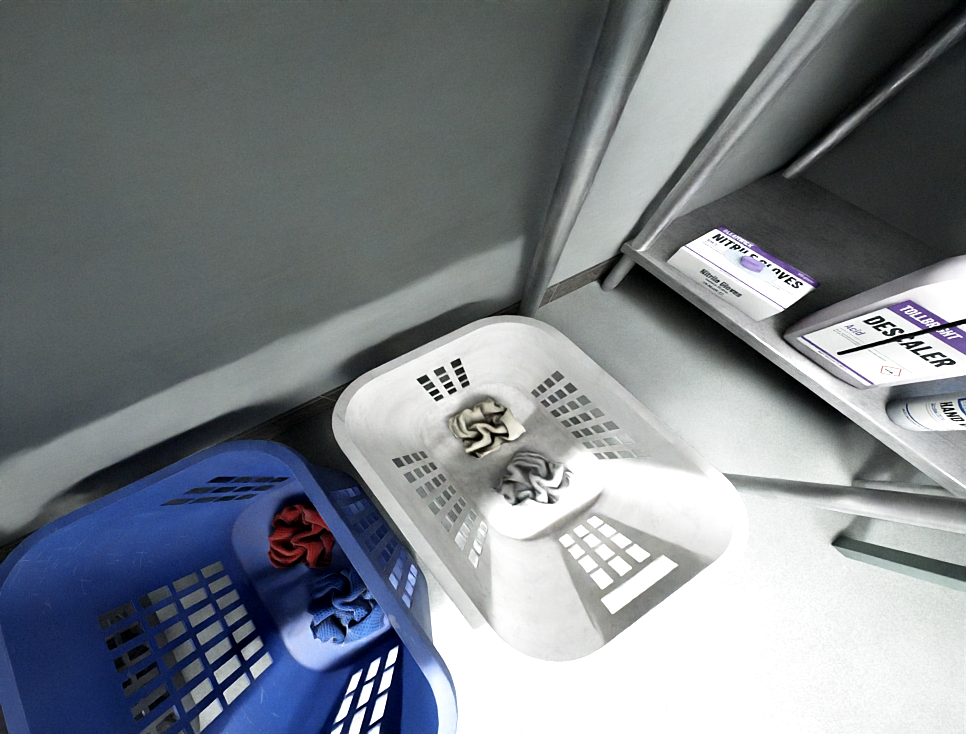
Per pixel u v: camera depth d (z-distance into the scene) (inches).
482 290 23.47
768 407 30.38
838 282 26.73
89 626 16.43
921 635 23.68
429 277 18.38
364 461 17.25
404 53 8.31
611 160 17.06
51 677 14.41
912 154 26.39
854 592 24.69
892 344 19.19
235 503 24.95
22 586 15.48
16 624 14.74
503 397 30.43
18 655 14.17
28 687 13.78
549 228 16.79
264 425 25.63
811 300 26.01
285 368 19.40
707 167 19.55
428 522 17.48
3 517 18.52
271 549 24.81
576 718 21.79
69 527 16.15
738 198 30.46
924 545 25.97
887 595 24.63
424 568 25.12
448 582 15.14
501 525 26.19
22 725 13.12
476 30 8.66
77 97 6.30
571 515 26.52
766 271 24.49
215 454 17.34
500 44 9.27
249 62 7.05
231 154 8.39
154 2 5.77
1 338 9.63
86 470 18.47
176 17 6.04
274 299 13.82
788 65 14.33
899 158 27.04
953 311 16.27
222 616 21.35
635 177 19.93
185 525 22.40
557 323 33.78
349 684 20.81
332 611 23.11
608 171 17.85
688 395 30.79
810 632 23.71
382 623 22.41
